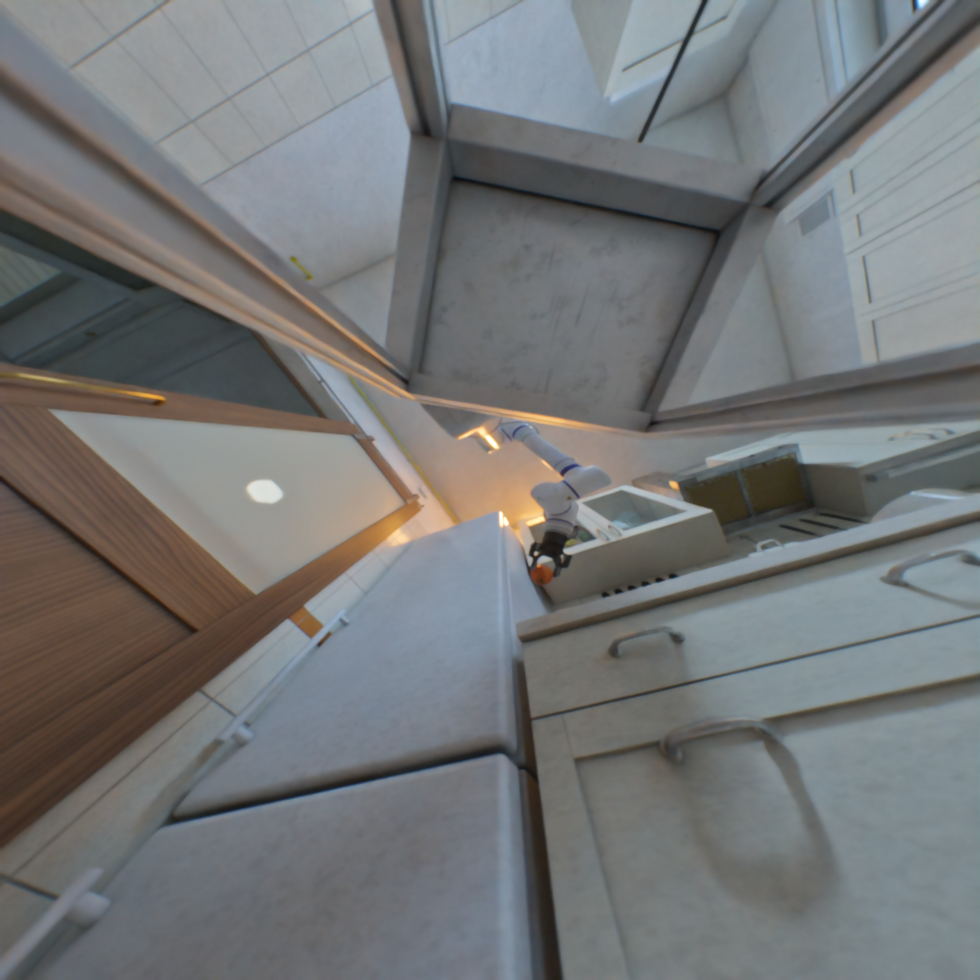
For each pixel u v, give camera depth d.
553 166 0.248
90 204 0.069
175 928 0.246
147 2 0.736
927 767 0.207
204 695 0.463
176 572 0.495
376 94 1.063
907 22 0.159
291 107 1.015
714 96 1.553
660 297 0.308
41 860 0.290
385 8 0.170
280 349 1.456
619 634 0.421
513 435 1.059
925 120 0.974
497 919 0.189
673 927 0.181
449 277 0.303
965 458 0.939
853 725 0.242
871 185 1.142
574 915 0.196
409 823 0.260
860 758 0.223
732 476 1.139
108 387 0.528
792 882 0.182
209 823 0.330
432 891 0.212
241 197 1.229
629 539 1.056
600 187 0.260
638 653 0.378
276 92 0.967
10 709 0.307
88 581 0.405
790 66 1.289
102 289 1.495
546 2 0.989
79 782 0.315
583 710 0.331
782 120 1.399
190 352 2.003
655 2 0.882
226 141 1.040
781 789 0.222
